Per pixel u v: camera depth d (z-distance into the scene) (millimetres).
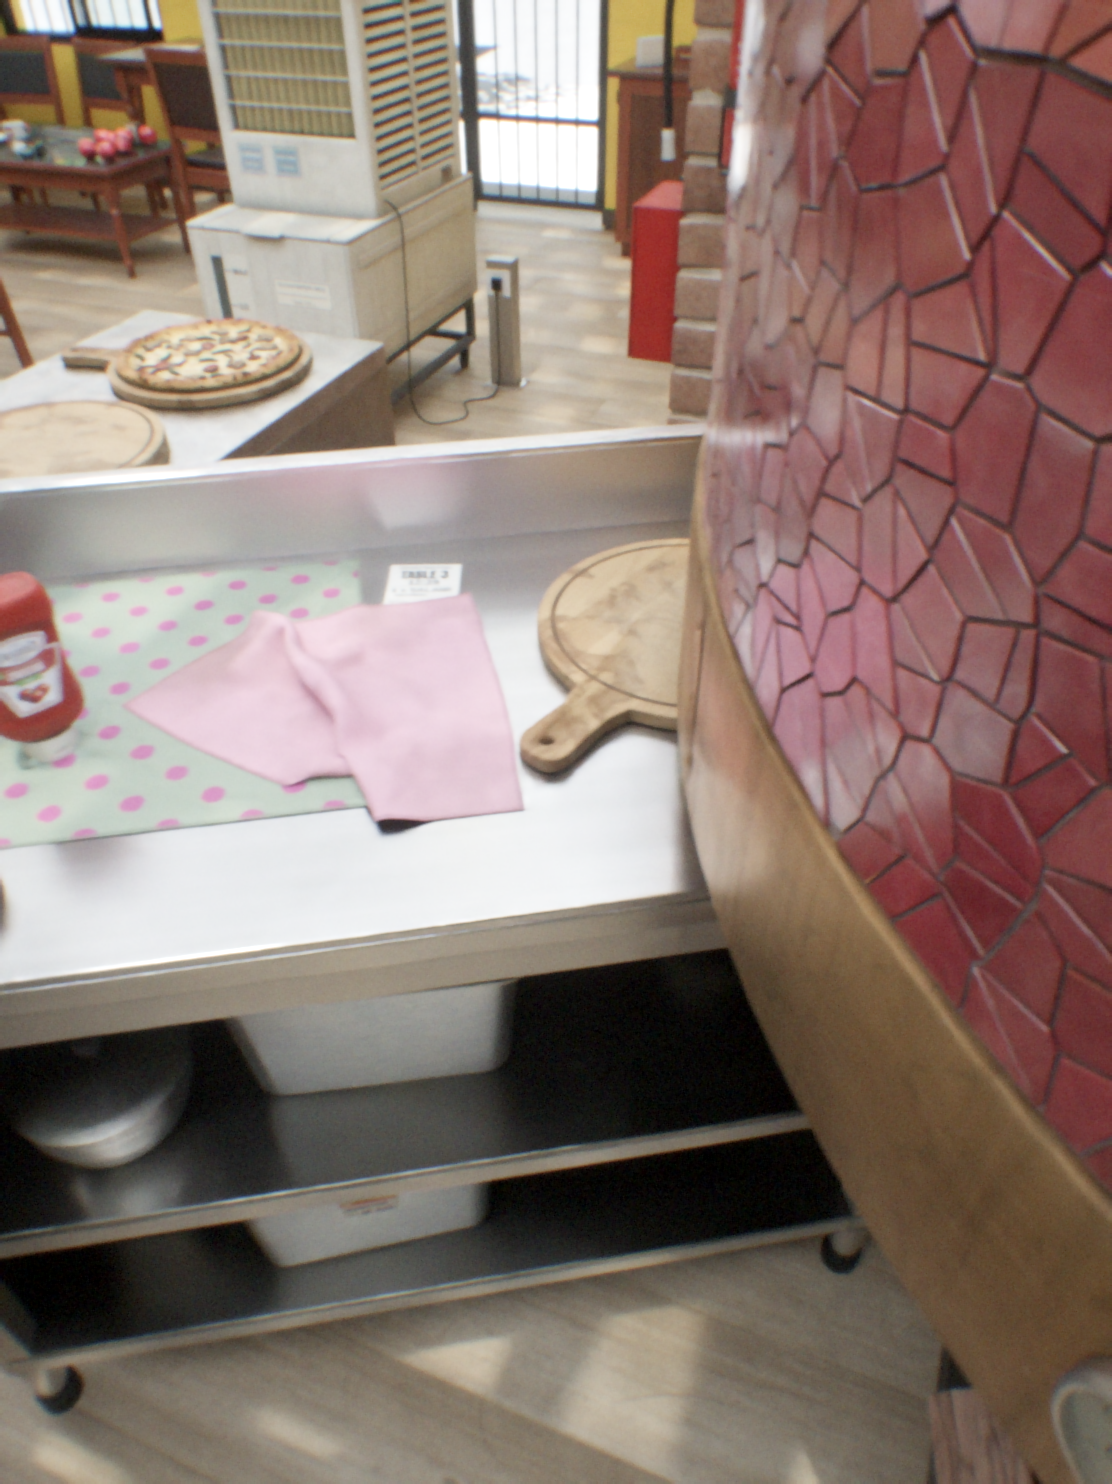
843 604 478
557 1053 1165
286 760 931
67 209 5062
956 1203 478
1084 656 334
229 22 2874
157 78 4330
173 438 1531
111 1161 1042
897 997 484
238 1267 1268
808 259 471
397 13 2899
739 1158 1369
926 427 389
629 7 4620
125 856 857
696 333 2200
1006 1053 425
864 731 477
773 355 533
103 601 1145
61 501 1128
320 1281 1255
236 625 1108
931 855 445
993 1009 426
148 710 997
